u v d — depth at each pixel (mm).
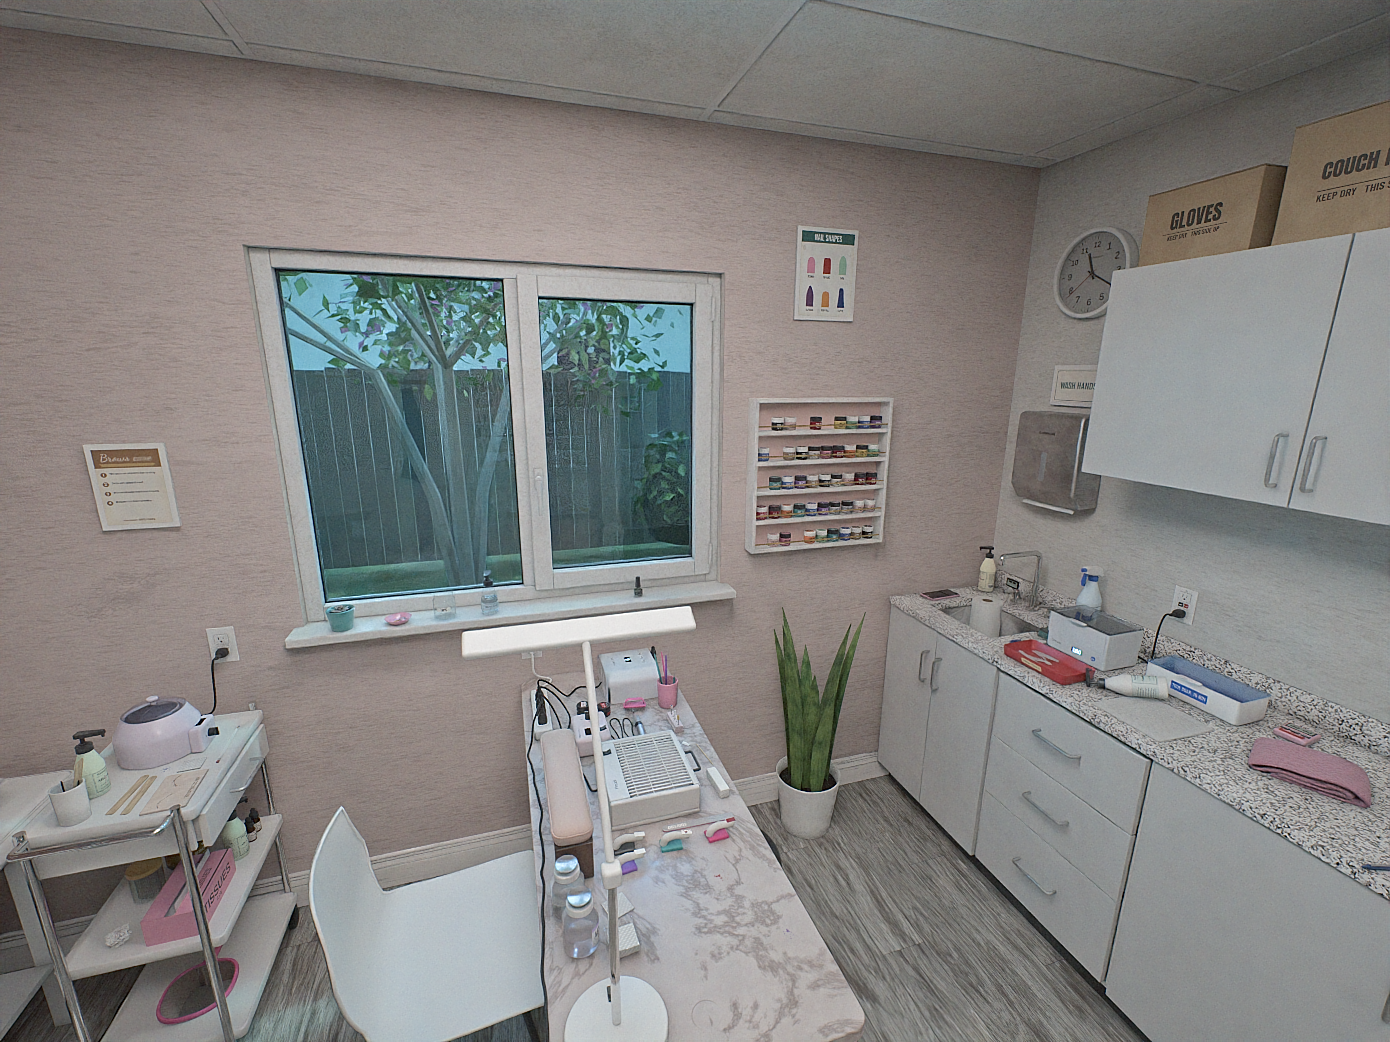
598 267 1978
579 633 1049
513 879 1670
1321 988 1253
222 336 1686
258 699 1930
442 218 1783
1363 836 1254
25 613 1692
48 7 1336
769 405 2229
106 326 1603
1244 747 1552
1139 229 2021
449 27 1408
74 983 1847
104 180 1536
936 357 2412
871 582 2568
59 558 1687
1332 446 1340
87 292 1576
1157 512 2029
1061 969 1916
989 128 1968
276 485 1809
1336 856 1207
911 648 2485
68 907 1899
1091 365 2203
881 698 2734
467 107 1739
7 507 1626
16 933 1863
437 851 2230
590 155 1865
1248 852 1365
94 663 1770
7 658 1703
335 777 2062
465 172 1774
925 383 2424
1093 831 1738
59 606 1712
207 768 1599
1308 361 1370
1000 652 2073
